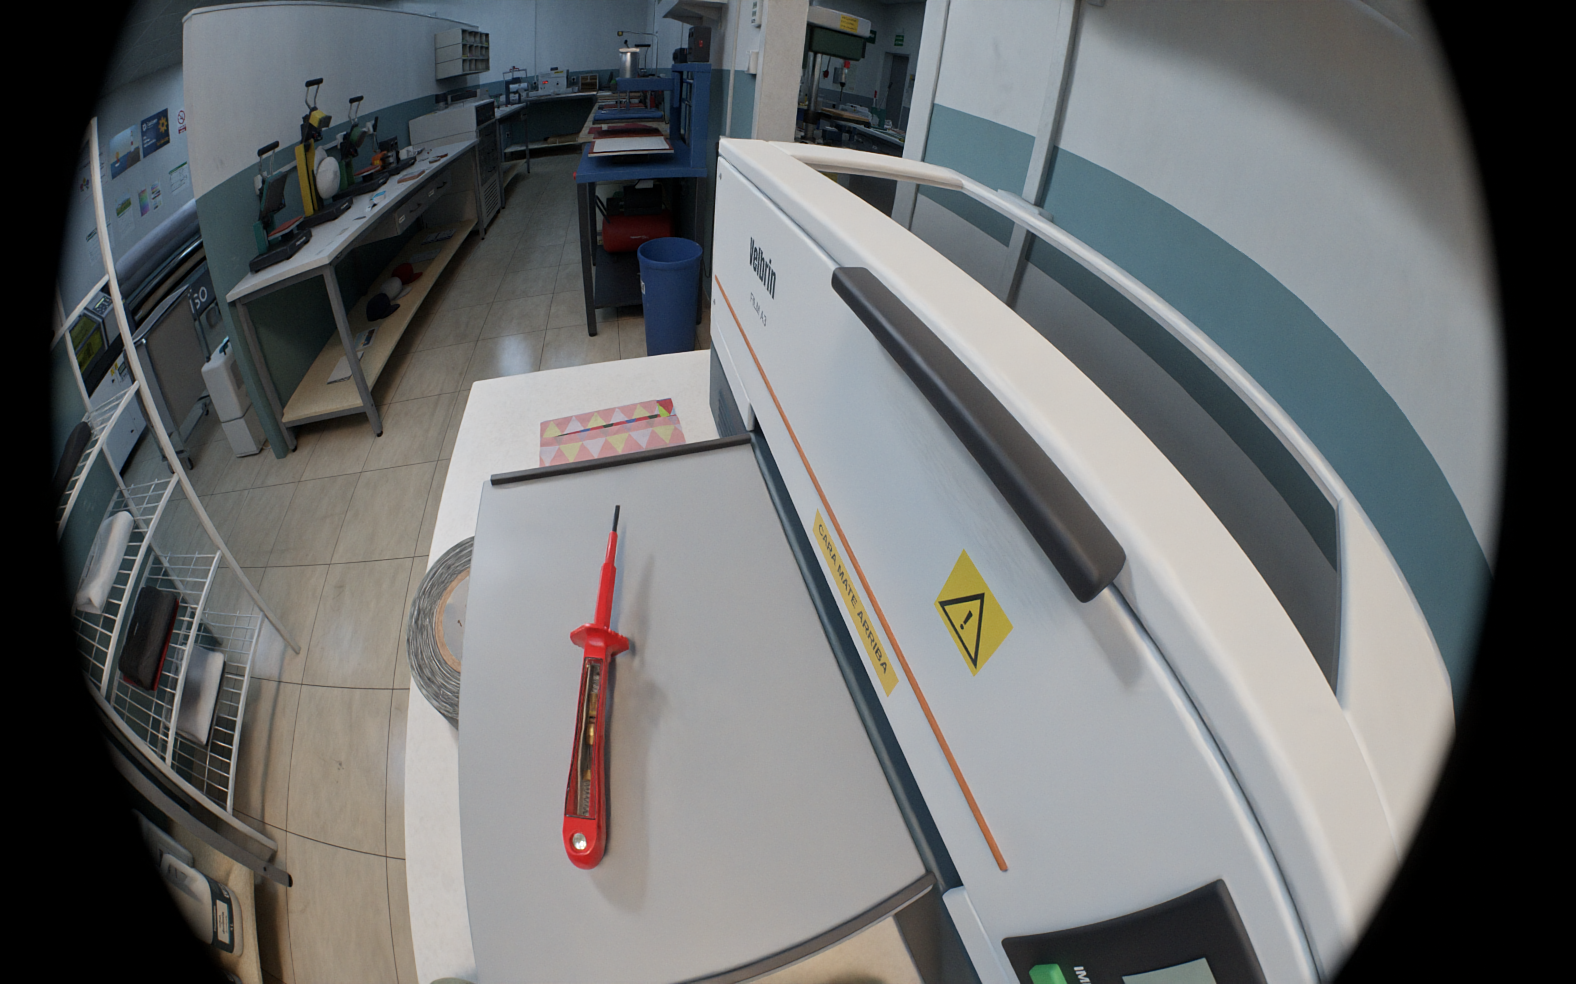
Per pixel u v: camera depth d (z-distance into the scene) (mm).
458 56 2982
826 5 6999
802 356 256
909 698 175
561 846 146
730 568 287
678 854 158
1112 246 418
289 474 1182
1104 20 343
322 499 1173
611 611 249
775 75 1441
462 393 1815
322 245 1104
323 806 480
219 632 551
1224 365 198
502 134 5613
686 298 1997
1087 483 92
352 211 1437
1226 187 260
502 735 178
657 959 117
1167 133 313
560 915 121
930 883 149
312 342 1522
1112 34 340
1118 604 83
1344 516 90
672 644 241
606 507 307
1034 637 109
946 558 149
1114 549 79
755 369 347
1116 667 81
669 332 2046
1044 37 436
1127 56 331
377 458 1413
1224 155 253
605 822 155
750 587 278
